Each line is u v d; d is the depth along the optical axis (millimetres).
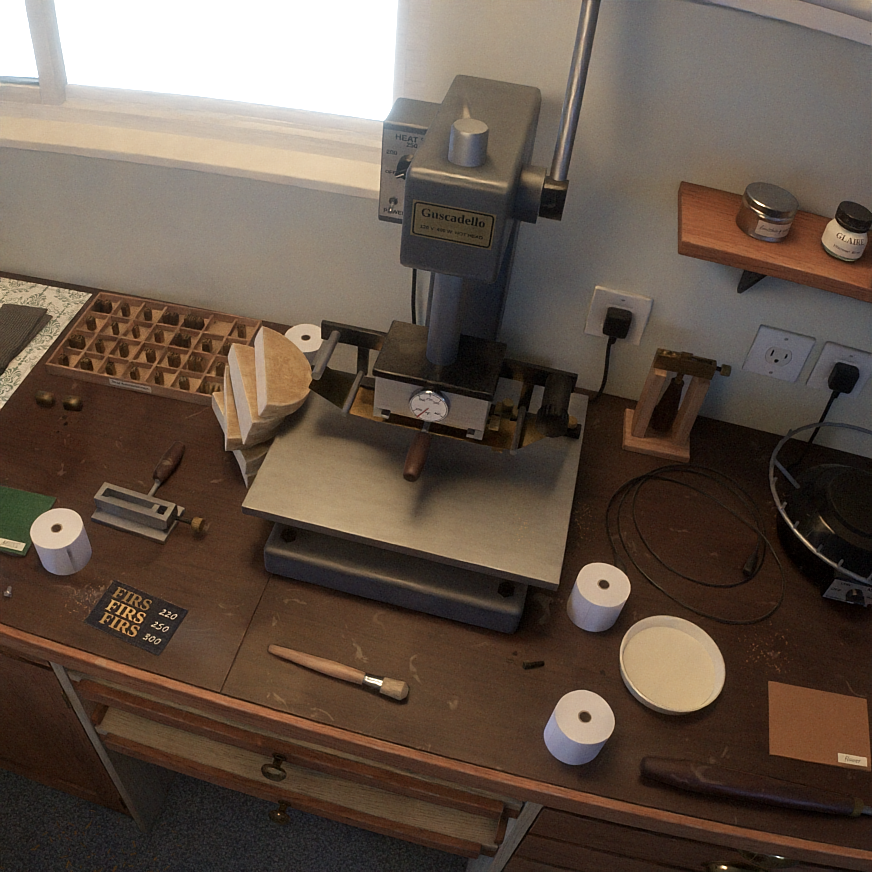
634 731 943
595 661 1004
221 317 1395
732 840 869
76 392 1294
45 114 1290
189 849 1683
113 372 1305
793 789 860
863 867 845
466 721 952
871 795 877
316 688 978
